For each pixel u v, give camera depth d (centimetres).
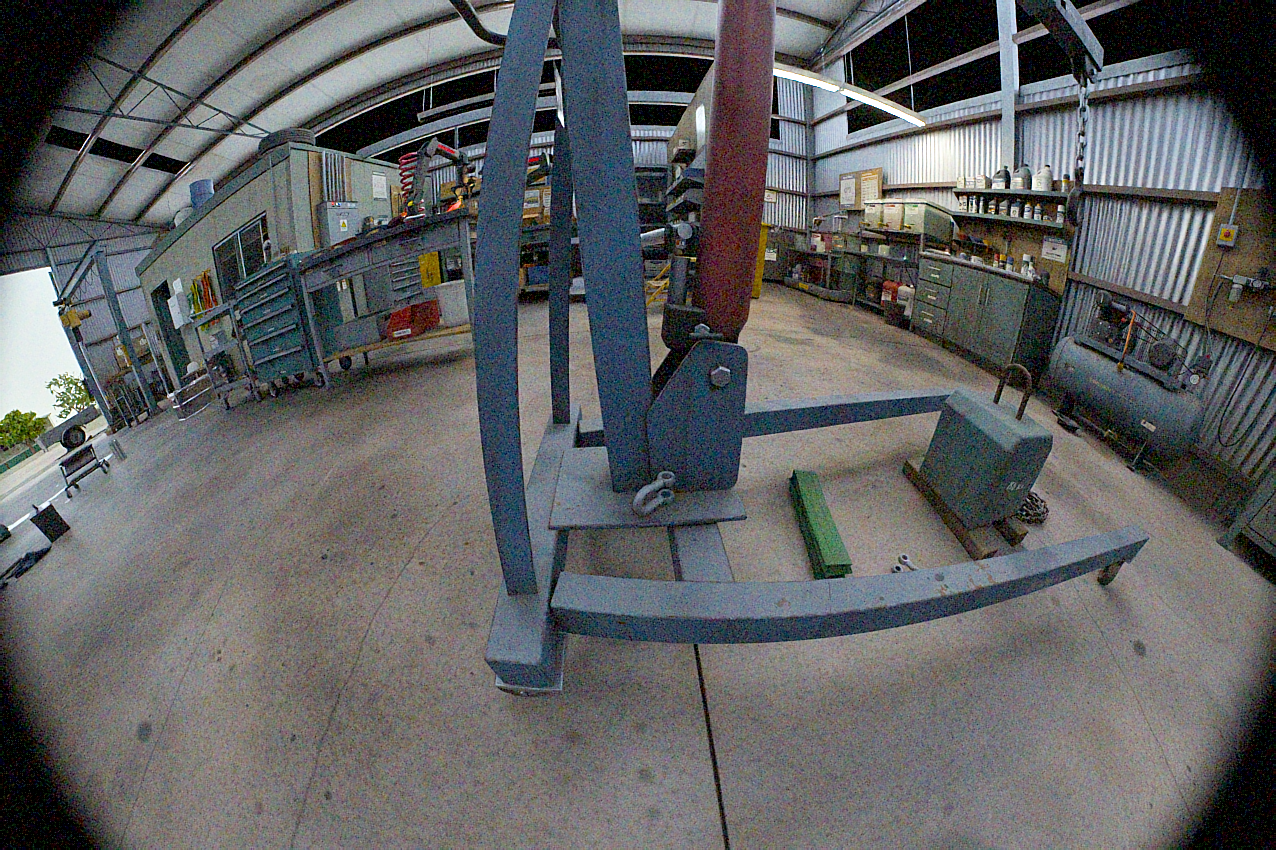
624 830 27.5
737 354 46.5
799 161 493.1
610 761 36.9
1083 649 28.3
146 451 115.7
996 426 54.8
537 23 15.7
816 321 281.2
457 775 31.8
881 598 38.2
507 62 17.4
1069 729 18.4
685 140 302.7
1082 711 19.1
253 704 28.3
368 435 119.2
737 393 49.5
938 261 251.4
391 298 373.2
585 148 32.1
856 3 178.5
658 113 447.2
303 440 118.0
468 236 143.1
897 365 186.7
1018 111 97.9
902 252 347.4
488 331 28.7
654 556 72.1
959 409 65.9
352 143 384.0
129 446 128.7
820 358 186.3
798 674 47.1
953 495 68.1
